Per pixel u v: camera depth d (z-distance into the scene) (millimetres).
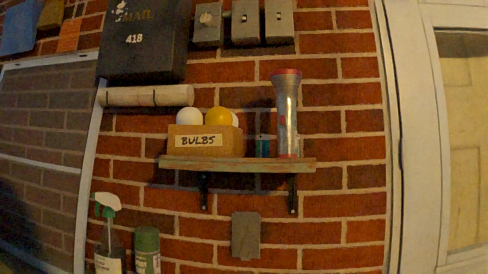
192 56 745
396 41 685
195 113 554
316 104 657
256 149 602
